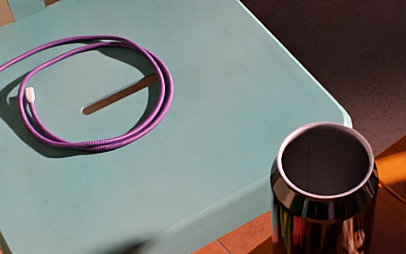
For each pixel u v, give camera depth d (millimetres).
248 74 958
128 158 894
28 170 894
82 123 931
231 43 991
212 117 921
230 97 938
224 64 971
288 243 528
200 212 844
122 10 1044
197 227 849
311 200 490
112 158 896
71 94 960
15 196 874
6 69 995
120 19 1034
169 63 979
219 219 860
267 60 969
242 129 907
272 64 965
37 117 934
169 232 834
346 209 491
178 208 848
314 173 567
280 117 913
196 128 913
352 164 547
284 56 971
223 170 874
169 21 1024
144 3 1049
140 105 941
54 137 913
